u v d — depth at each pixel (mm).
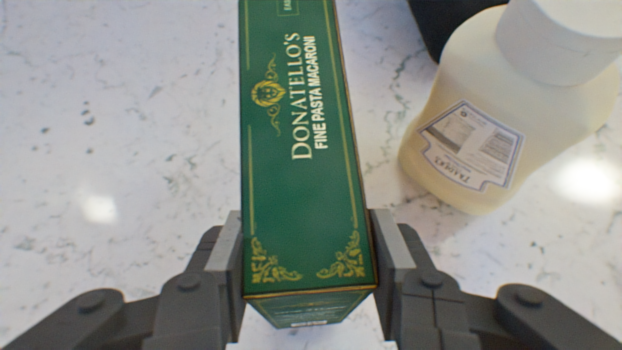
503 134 177
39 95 287
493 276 236
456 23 250
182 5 325
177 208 252
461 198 234
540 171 266
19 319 224
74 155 267
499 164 195
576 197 258
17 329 222
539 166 184
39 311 226
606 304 230
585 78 142
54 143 271
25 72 295
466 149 201
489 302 89
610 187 261
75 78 293
